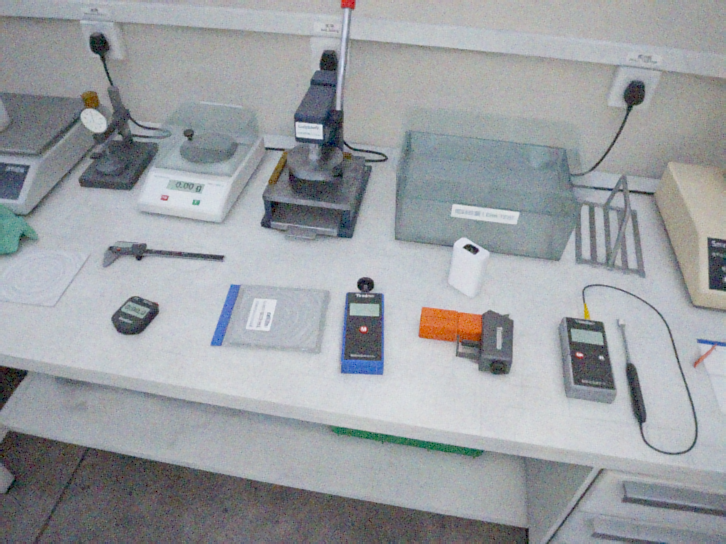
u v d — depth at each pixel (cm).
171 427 145.9
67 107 124.4
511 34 109.2
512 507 132.1
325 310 94.9
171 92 135.0
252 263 103.1
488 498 133.7
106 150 118.1
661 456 75.9
